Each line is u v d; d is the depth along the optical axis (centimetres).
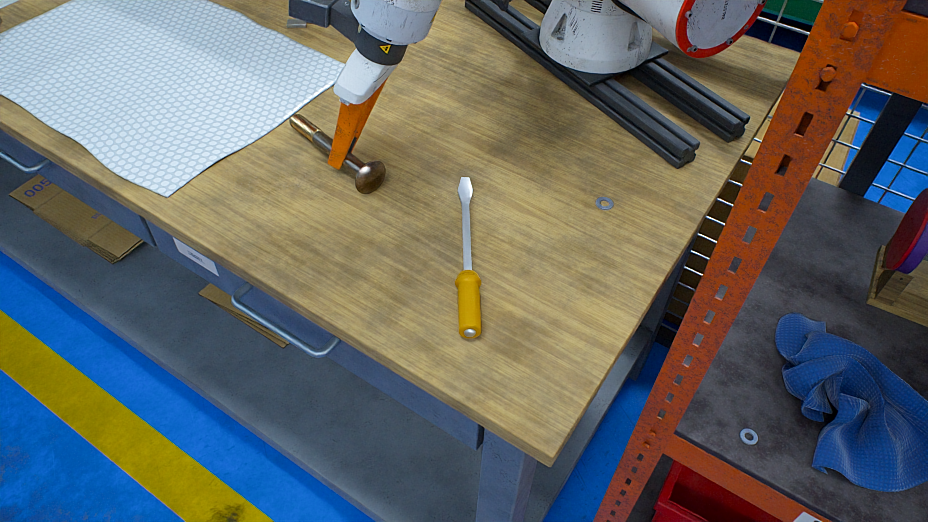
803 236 101.6
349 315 66.8
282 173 80.0
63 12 101.4
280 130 85.1
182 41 97.1
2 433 148.8
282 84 90.9
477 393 61.5
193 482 142.6
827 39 43.8
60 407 153.1
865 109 233.0
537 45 92.5
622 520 102.3
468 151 83.3
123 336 144.0
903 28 41.2
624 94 86.7
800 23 269.0
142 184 77.7
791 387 81.9
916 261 85.6
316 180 79.3
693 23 69.8
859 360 82.9
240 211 75.8
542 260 72.1
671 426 80.1
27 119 85.4
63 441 147.9
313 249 72.3
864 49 42.9
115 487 141.6
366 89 66.5
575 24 86.0
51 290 174.6
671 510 113.9
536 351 64.6
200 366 137.8
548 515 139.8
